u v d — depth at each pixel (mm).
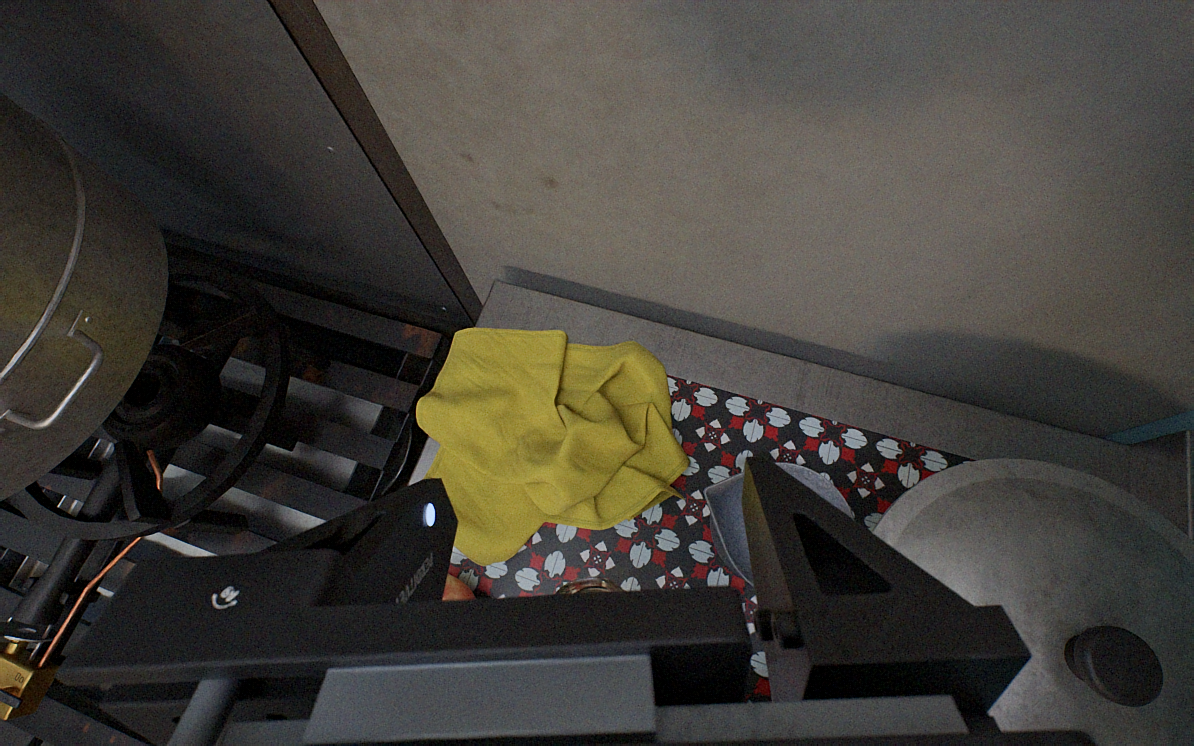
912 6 268
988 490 376
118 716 78
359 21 388
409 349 798
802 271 492
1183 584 342
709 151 396
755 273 519
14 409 399
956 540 359
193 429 688
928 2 264
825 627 89
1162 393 489
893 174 363
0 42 558
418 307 907
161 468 715
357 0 372
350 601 83
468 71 399
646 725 61
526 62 375
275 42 428
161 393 670
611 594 70
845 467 540
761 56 317
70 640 694
